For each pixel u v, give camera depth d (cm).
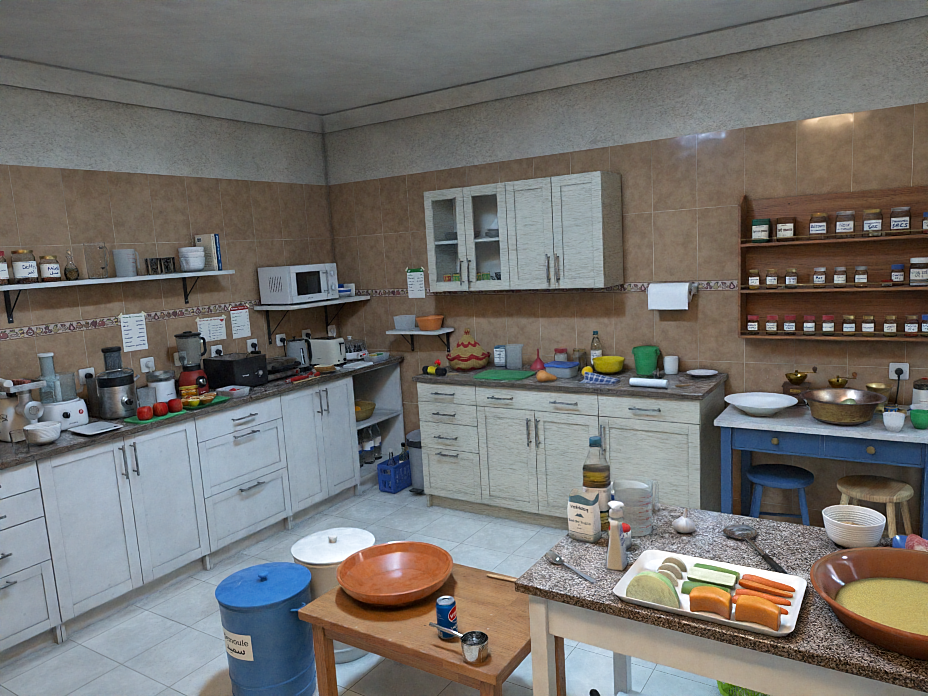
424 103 463.5
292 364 443.5
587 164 413.2
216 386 420.7
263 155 473.6
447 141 463.2
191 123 425.6
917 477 346.3
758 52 354.8
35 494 299.5
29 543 298.1
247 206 463.5
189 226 426.7
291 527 429.0
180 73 375.8
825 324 345.7
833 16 330.8
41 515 301.9
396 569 263.2
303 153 504.6
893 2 316.9
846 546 182.7
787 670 148.0
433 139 468.9
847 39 333.3
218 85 405.8
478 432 418.9
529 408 396.9
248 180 463.5
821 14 331.4
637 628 165.7
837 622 151.0
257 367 423.1
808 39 342.0
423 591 232.2
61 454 308.3
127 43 320.8
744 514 387.9
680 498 357.5
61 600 310.2
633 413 363.3
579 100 409.7
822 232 341.1
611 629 169.5
